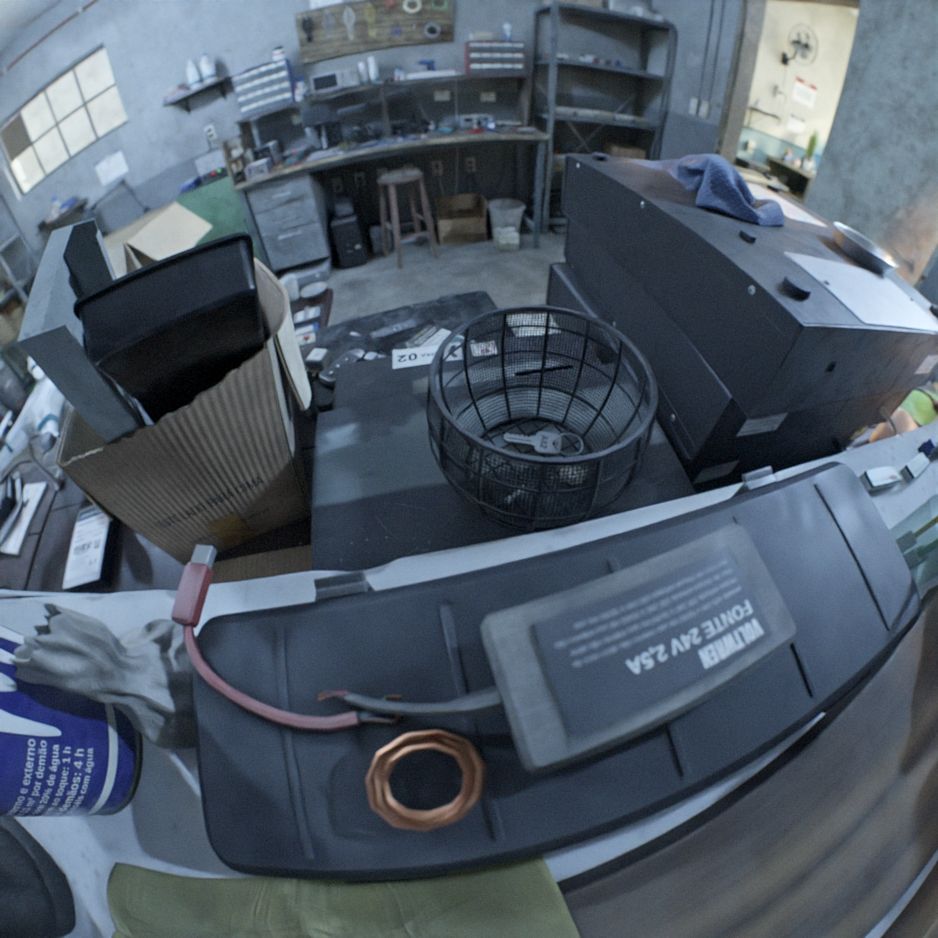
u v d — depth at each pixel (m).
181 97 1.296
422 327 0.608
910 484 0.230
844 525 0.157
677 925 0.086
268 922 0.088
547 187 2.374
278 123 1.834
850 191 0.892
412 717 0.124
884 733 0.116
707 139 1.678
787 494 0.170
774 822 0.107
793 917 0.070
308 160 1.732
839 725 0.128
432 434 0.281
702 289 0.263
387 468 0.336
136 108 1.270
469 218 2.464
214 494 0.344
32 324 0.113
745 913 0.081
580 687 0.101
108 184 1.604
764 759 0.140
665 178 0.354
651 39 1.588
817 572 0.144
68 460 0.230
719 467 0.392
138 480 0.278
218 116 1.619
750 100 1.934
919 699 0.120
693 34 1.252
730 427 0.307
